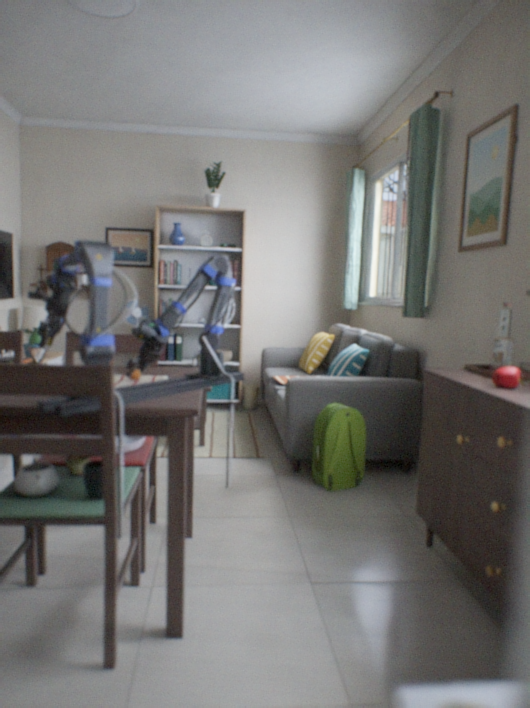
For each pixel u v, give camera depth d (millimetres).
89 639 1652
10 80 3840
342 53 3239
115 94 4052
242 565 2130
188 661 1567
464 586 2029
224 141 4875
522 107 2316
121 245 4897
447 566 2175
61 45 3255
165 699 1418
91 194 4826
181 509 1613
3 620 1730
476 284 2694
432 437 2194
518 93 2350
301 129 4765
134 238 4900
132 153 4815
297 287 5106
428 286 3303
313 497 2867
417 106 3550
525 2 2309
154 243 4931
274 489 2968
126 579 1998
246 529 2456
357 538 2400
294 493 2916
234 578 2031
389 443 3226
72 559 2131
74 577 2000
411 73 3495
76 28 3034
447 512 2039
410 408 3214
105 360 1513
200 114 4450
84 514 1523
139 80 3764
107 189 4834
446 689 597
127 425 1584
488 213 2568
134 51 3305
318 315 5159
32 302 4897
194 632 1701
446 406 2068
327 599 1911
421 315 3194
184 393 1751
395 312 3899
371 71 3485
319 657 1603
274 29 2972
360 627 1756
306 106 4177
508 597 1610
